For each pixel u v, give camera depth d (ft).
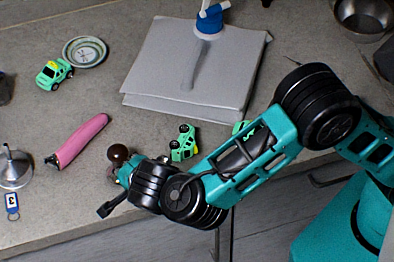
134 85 6.409
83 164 6.170
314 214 6.931
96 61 6.696
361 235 5.790
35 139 6.304
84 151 6.238
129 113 6.441
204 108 6.446
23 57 6.778
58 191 6.036
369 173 5.433
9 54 6.797
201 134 6.321
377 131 4.567
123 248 6.376
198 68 6.507
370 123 4.484
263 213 6.661
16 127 6.371
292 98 4.272
